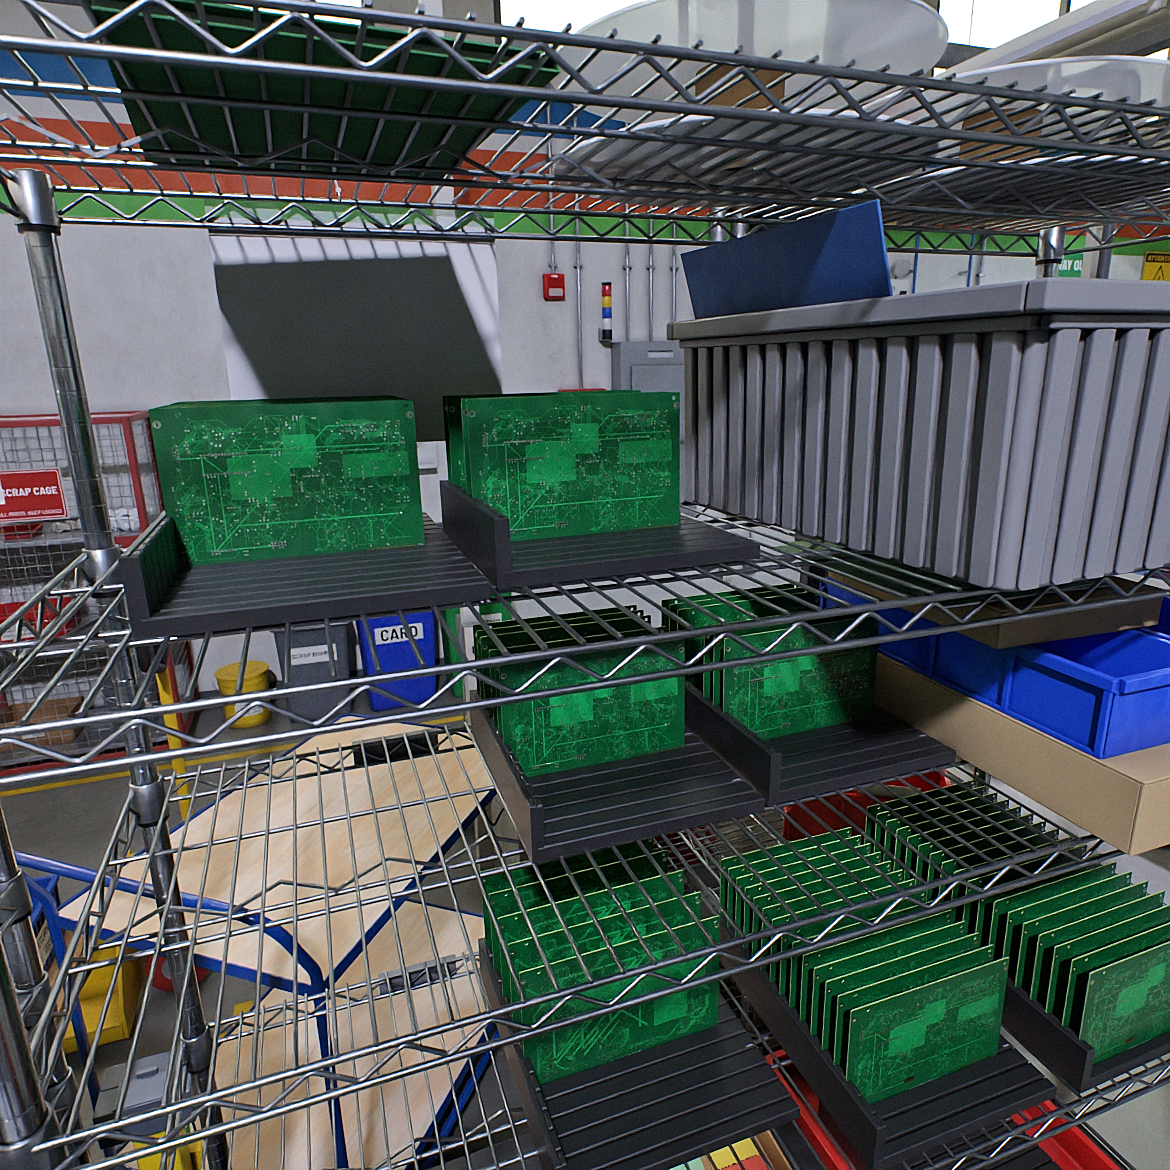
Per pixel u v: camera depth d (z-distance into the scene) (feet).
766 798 2.523
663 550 2.149
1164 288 1.701
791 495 2.497
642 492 2.416
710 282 2.765
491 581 2.030
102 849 10.114
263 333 2.573
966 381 1.821
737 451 2.747
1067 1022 2.772
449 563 2.054
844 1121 2.574
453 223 2.667
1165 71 2.319
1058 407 1.711
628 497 2.403
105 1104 3.231
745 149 2.096
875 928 2.110
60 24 1.081
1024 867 3.217
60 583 2.208
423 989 6.732
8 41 1.065
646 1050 2.861
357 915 4.736
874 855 3.301
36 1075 1.481
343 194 13.018
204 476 2.047
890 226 3.241
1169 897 4.149
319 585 1.870
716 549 2.167
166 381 12.817
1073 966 2.706
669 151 2.100
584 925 2.827
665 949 2.798
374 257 2.630
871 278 2.084
